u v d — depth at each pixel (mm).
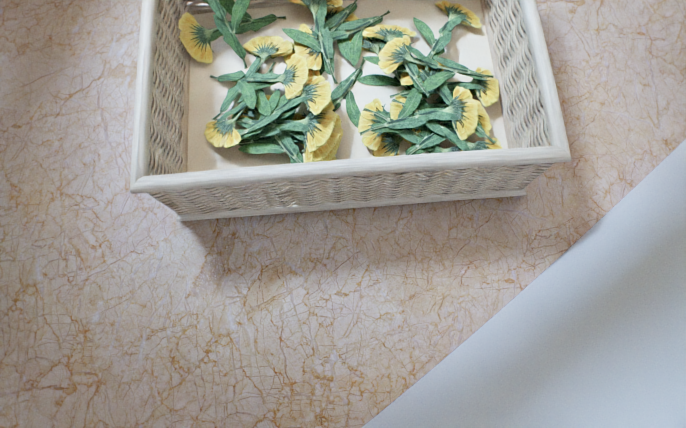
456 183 423
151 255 462
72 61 515
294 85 459
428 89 457
